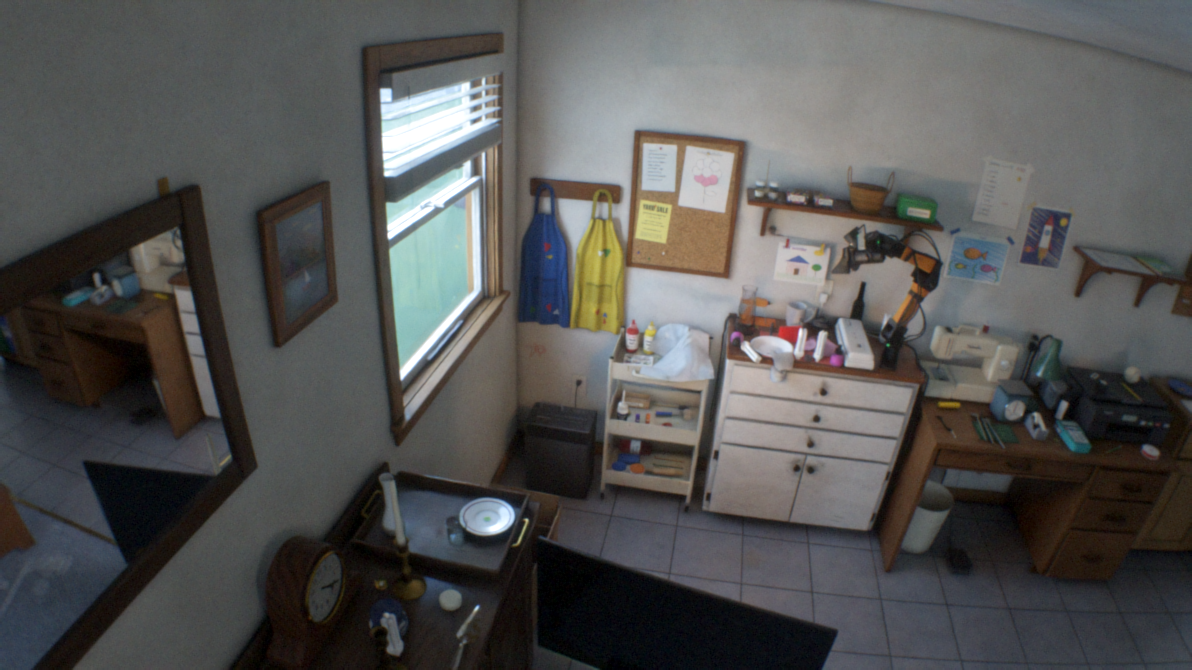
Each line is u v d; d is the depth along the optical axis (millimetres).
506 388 3216
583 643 2211
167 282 996
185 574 1103
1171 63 1935
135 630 966
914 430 2686
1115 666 2137
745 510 2950
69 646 790
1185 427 2348
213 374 1137
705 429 3300
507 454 3333
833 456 2762
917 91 2428
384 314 1825
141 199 926
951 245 2657
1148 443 2339
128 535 940
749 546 2897
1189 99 2127
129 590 927
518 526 1737
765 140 2651
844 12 2364
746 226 2824
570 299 3143
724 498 2943
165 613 1046
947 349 2611
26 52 661
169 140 964
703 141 2690
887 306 2838
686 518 3062
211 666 1177
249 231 1217
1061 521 2493
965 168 2510
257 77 1156
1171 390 2532
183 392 1063
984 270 2668
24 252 720
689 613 1944
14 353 708
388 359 1887
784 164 2677
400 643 1355
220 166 1102
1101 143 2317
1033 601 2517
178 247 1011
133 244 896
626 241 2965
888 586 2658
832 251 2789
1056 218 2496
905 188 2605
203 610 1156
